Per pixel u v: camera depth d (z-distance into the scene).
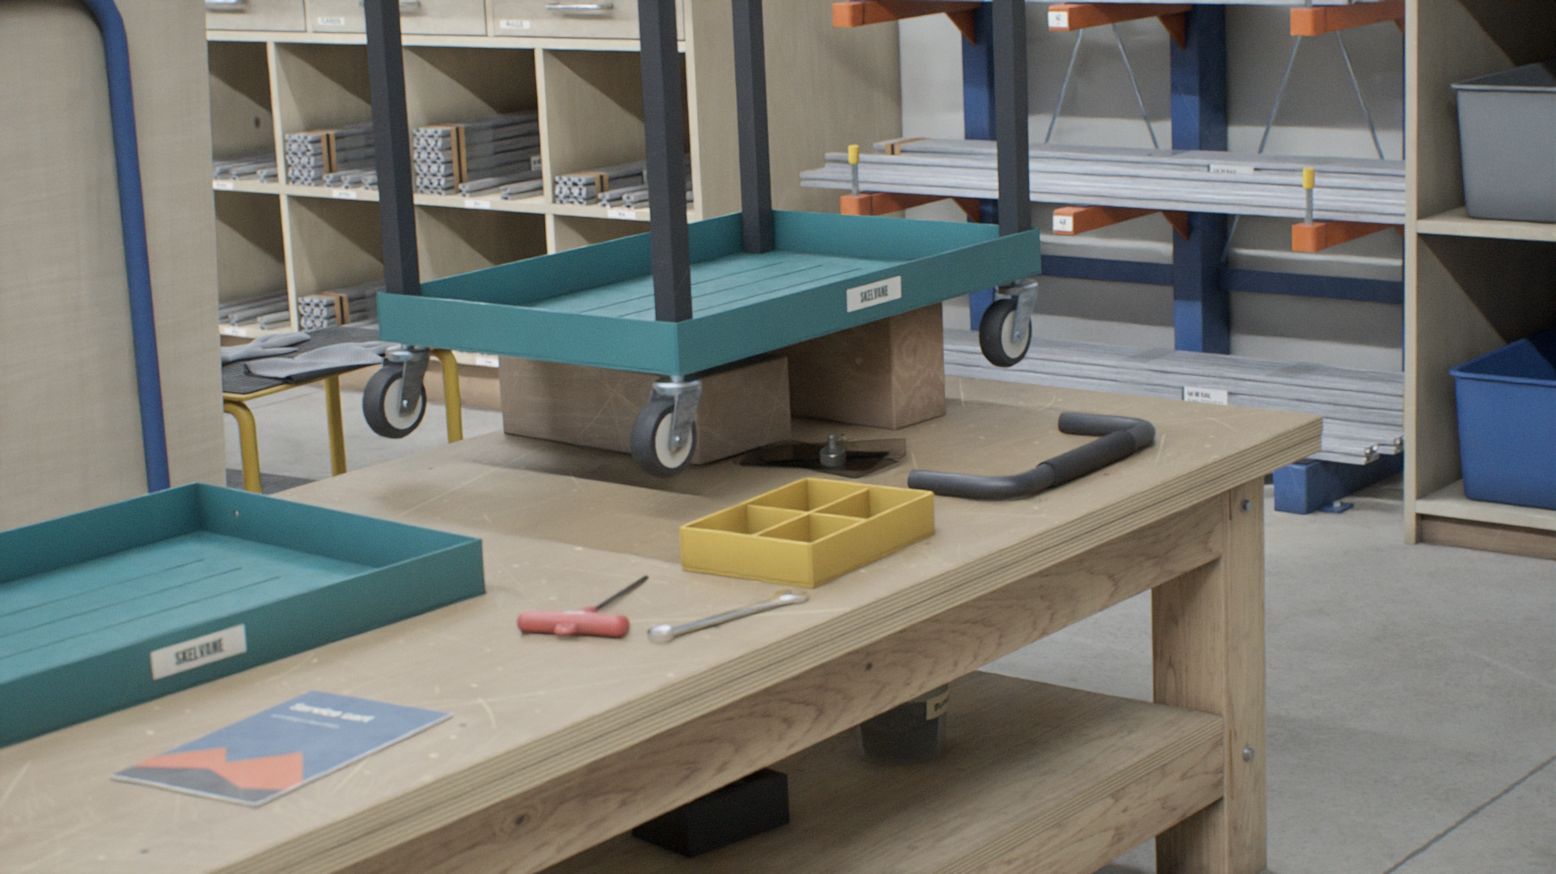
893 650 2.511
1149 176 4.830
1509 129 4.156
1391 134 4.946
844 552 2.476
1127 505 2.710
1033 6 5.348
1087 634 3.984
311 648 2.333
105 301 3.358
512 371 3.067
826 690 2.440
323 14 5.650
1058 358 5.107
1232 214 5.174
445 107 5.642
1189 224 5.106
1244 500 2.978
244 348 3.858
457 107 5.668
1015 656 3.899
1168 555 2.870
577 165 5.415
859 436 3.007
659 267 2.652
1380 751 3.457
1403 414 4.701
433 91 5.612
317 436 5.478
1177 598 3.004
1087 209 4.812
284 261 6.334
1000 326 3.078
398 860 2.054
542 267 3.073
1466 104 4.188
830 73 5.393
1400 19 4.695
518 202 5.421
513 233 5.831
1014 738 2.955
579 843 2.208
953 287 2.988
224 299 6.211
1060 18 4.713
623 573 2.519
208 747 2.091
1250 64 5.089
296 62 5.814
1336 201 4.601
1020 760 2.888
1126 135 5.279
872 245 3.250
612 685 2.202
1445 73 4.273
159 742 2.117
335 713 2.156
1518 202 4.178
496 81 5.746
